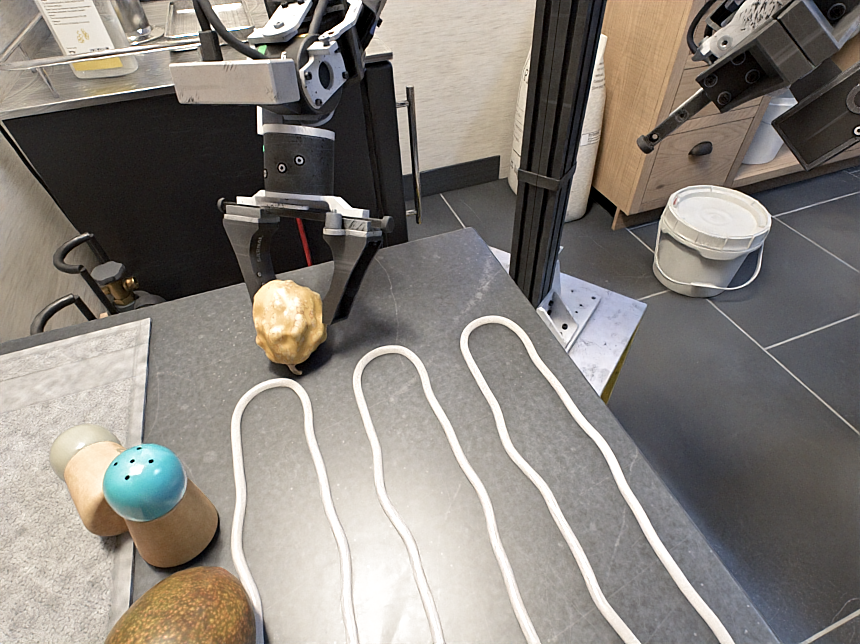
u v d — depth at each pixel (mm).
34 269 717
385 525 321
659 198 1782
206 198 828
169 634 216
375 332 446
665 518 319
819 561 1028
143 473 259
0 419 384
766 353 1434
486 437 366
